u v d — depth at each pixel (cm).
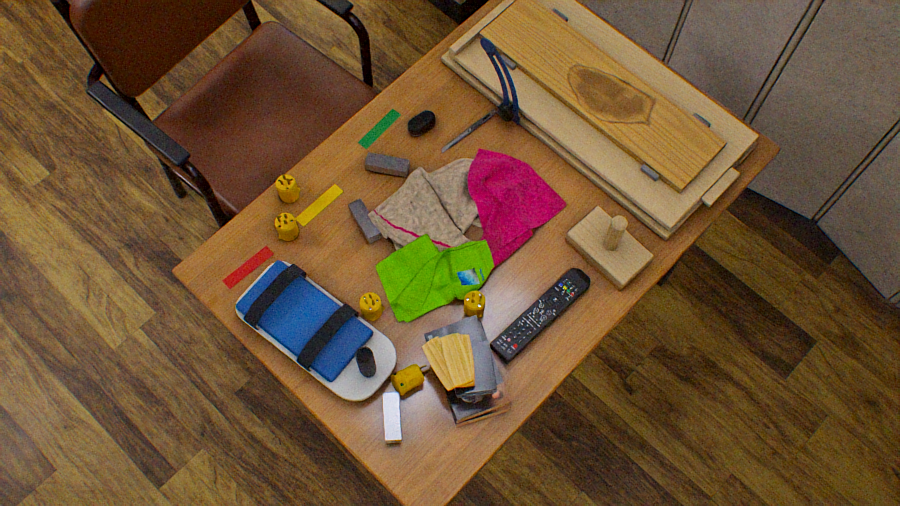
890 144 213.1
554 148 181.1
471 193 175.0
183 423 235.3
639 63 185.2
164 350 243.3
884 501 227.1
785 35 205.5
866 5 185.2
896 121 207.0
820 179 238.8
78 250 255.1
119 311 247.8
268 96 220.3
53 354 242.9
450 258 171.4
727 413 236.1
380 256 173.6
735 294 249.4
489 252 171.3
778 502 227.0
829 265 252.9
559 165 181.5
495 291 170.7
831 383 239.3
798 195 249.7
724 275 251.7
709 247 255.1
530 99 181.8
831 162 230.9
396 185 179.8
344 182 180.0
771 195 256.6
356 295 170.4
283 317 163.2
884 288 244.3
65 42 283.7
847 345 243.5
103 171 265.3
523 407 161.8
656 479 229.4
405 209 174.3
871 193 228.2
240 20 287.0
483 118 185.4
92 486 228.9
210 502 227.3
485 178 177.1
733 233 256.9
